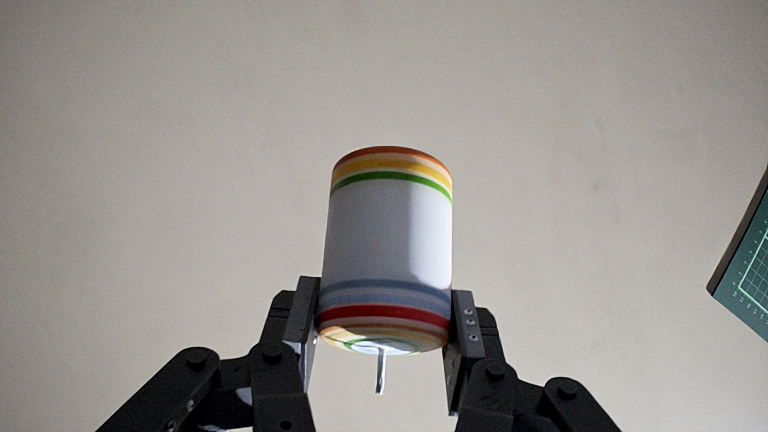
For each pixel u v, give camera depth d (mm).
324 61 400
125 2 390
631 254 420
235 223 404
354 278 162
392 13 400
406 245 165
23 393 403
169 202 401
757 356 432
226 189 402
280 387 133
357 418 417
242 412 142
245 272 407
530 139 411
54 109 392
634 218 418
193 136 399
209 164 401
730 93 417
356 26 400
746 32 414
